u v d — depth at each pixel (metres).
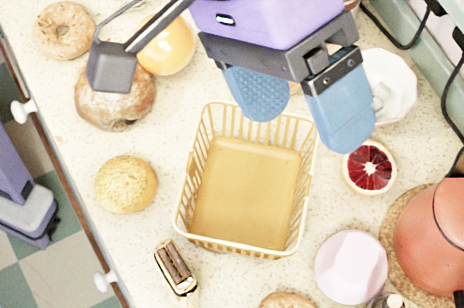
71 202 1.853
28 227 1.611
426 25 0.964
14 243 1.801
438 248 0.789
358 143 0.460
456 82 0.928
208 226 0.897
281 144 0.948
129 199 0.880
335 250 0.833
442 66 0.938
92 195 0.912
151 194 0.894
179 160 0.935
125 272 0.874
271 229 0.897
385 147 0.950
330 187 0.925
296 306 0.835
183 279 0.766
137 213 0.904
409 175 0.935
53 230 1.762
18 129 1.930
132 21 1.018
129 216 0.902
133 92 0.915
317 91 0.426
